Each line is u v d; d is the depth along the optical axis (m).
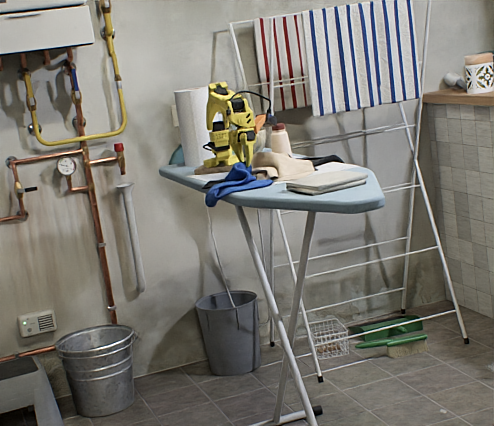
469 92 3.698
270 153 2.563
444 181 3.996
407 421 3.030
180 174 2.821
